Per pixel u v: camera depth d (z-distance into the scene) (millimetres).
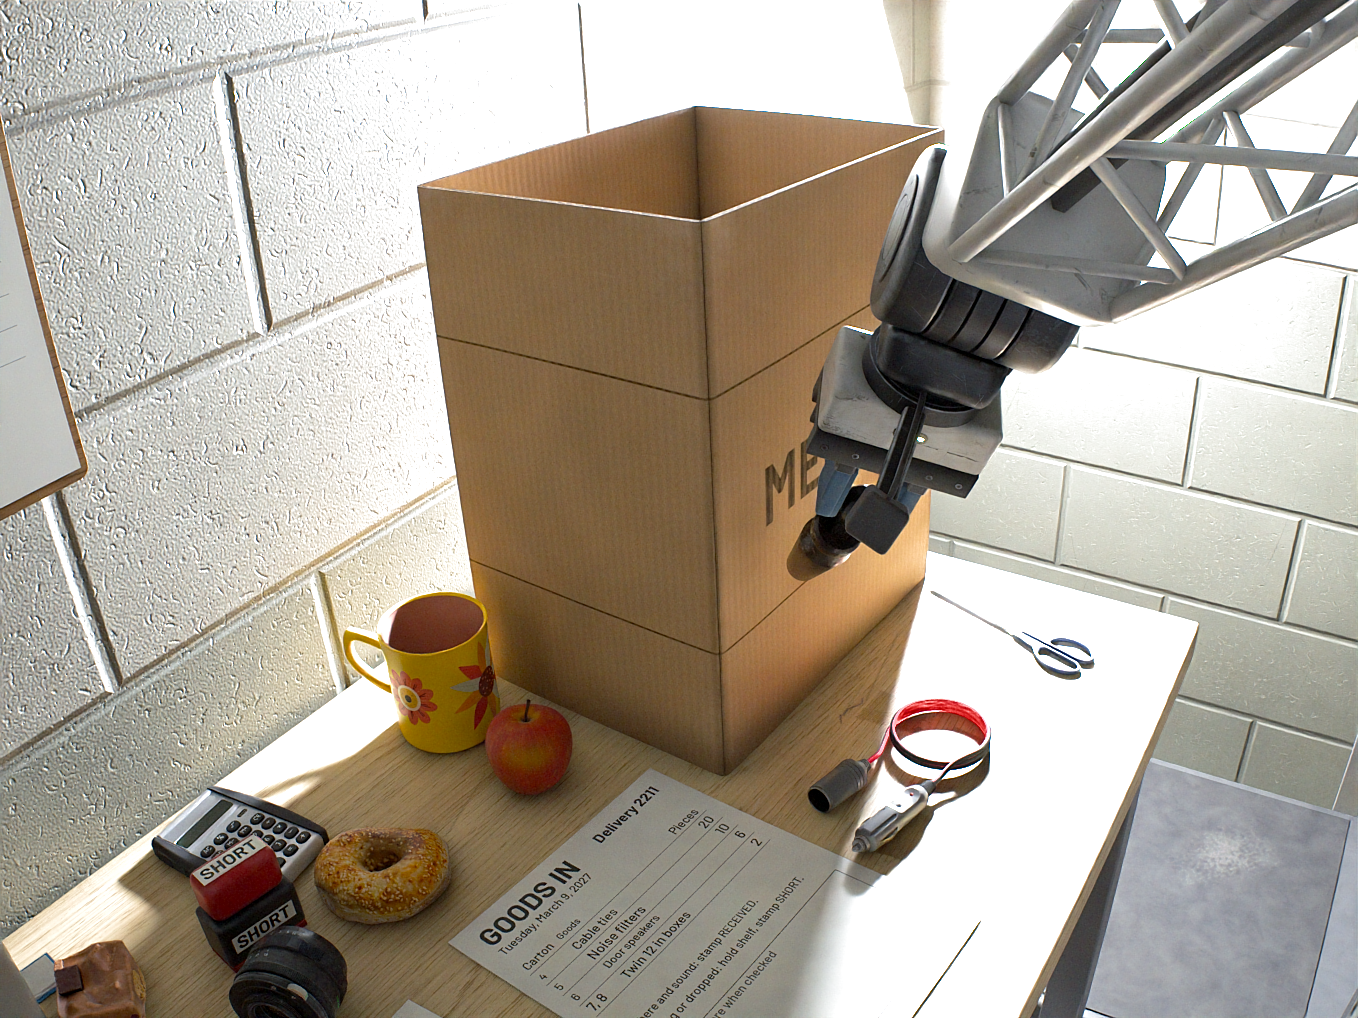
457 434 903
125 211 727
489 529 928
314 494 935
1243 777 2008
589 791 876
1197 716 2013
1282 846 1681
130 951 731
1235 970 1482
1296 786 1953
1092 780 856
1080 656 995
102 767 803
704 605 818
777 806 854
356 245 912
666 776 885
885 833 801
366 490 985
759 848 814
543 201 752
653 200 1041
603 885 788
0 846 734
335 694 1004
